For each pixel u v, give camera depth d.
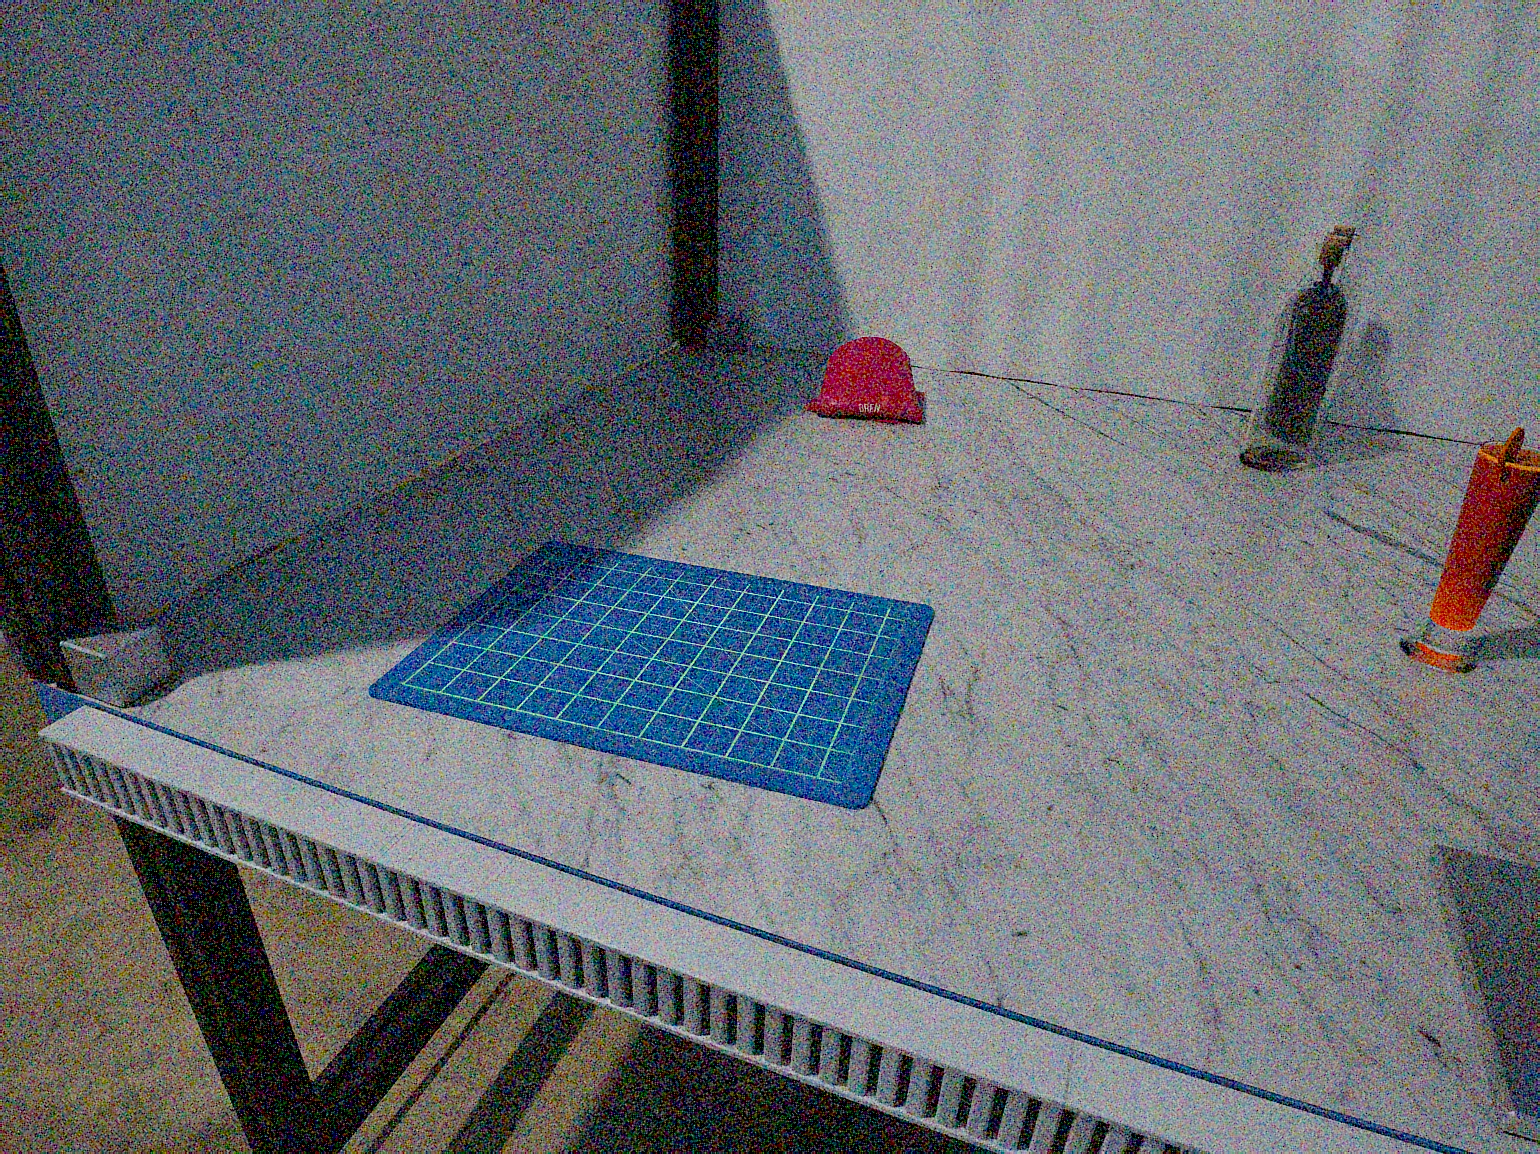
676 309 1.284
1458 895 0.424
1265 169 0.991
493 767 0.506
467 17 0.799
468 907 0.438
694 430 0.984
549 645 0.608
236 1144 1.025
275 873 0.491
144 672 0.548
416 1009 0.933
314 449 0.741
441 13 0.774
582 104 0.984
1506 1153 0.329
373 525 0.765
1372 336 1.022
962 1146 1.052
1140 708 0.569
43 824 1.447
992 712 0.562
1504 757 0.534
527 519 0.782
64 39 0.512
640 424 0.996
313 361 0.721
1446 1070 0.359
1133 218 1.059
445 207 0.831
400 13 0.738
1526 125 0.896
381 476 0.817
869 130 1.121
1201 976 0.397
